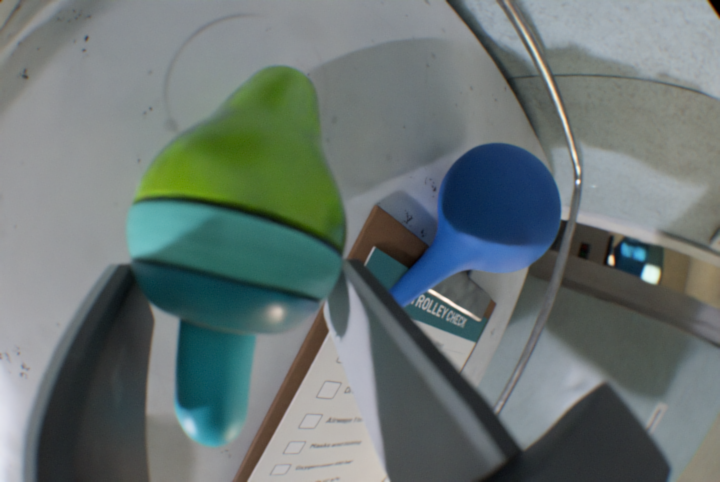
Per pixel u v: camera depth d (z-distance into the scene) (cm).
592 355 86.1
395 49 10.0
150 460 7.7
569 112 17.6
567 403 89.0
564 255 20.9
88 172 5.2
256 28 6.8
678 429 30.1
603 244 113.3
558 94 13.0
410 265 13.2
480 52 13.3
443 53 11.6
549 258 119.4
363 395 5.6
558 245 137.8
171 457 8.3
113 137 5.4
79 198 5.1
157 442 7.9
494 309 21.8
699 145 6.8
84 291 5.7
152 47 5.1
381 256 11.8
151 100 5.8
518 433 104.1
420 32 10.5
